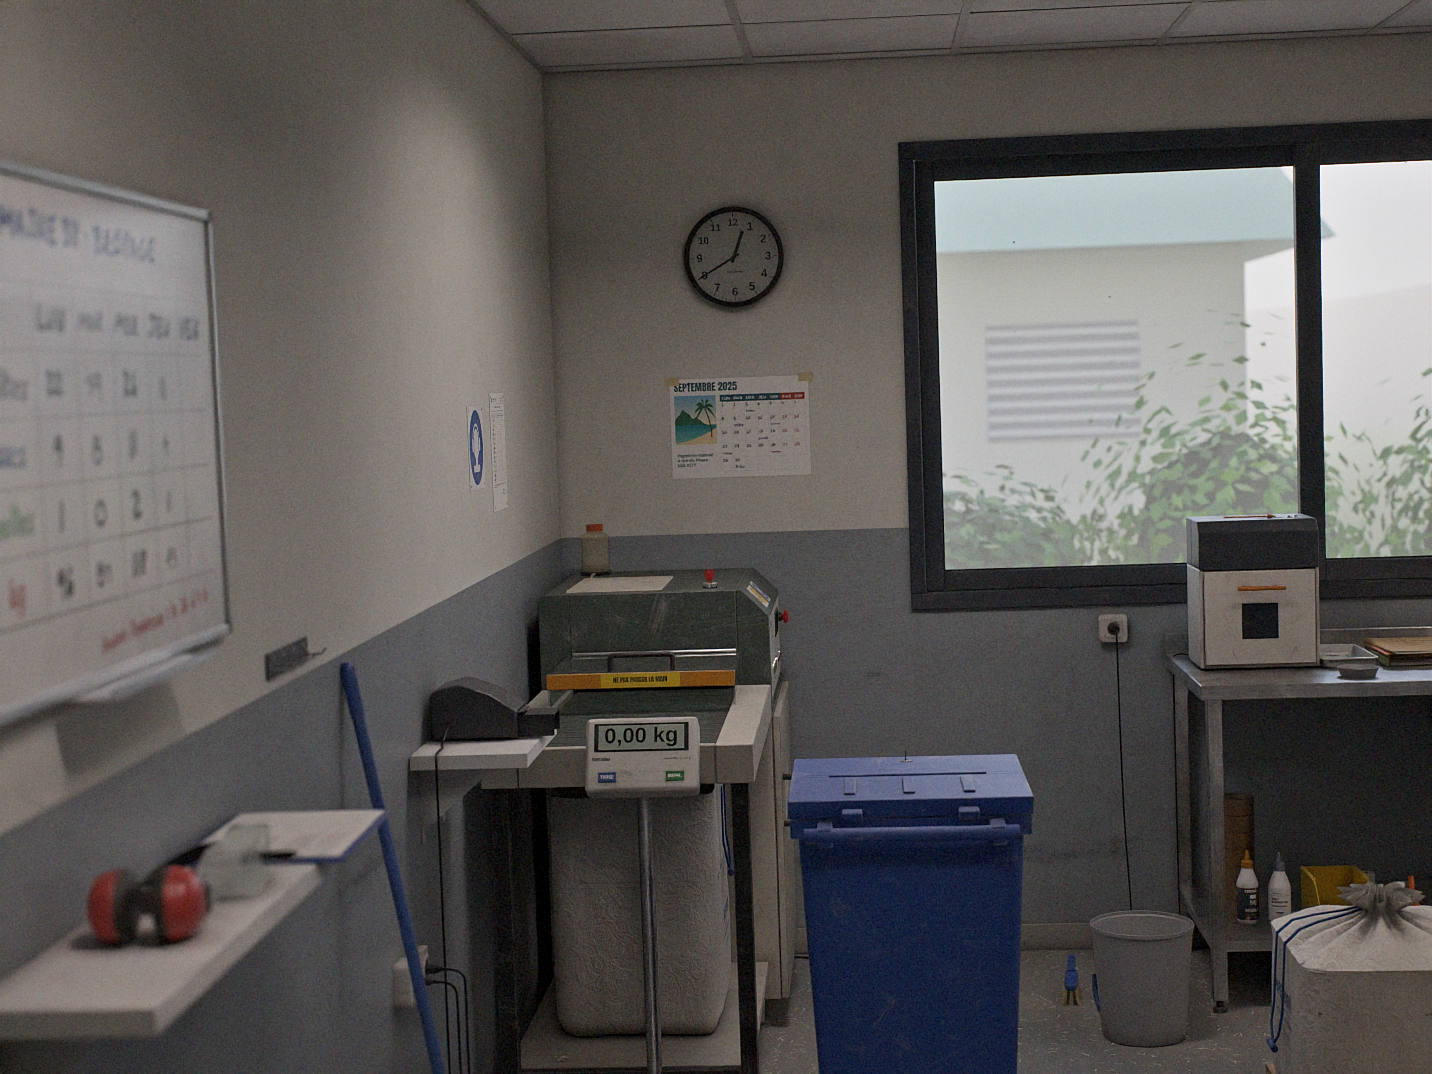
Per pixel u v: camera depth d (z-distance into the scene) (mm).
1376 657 6064
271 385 3433
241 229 3293
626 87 6529
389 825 3848
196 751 2995
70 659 2495
